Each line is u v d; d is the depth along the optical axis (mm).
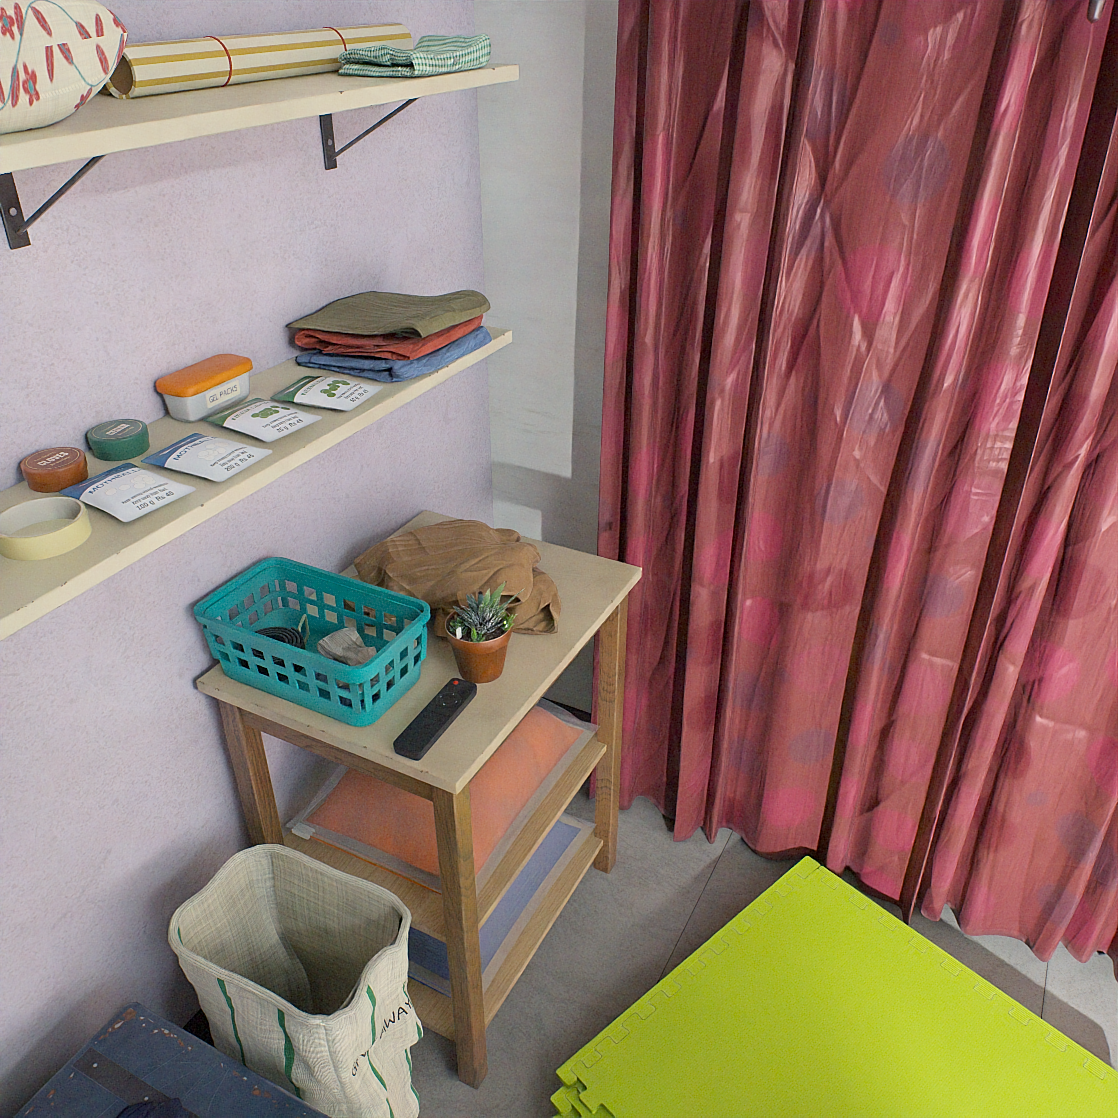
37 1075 1264
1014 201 1217
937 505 1449
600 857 1879
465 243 1683
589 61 1495
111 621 1195
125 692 1243
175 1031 1186
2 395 997
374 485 1618
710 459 1527
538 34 1512
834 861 1822
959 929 1781
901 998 1596
